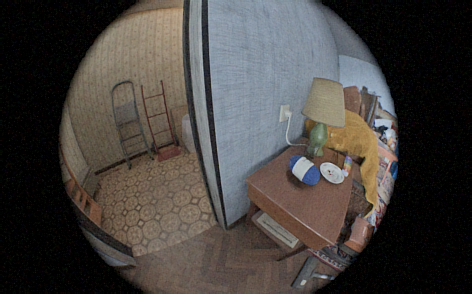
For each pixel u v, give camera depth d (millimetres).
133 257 375
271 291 259
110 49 620
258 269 436
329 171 394
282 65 410
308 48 502
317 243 212
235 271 440
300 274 306
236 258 529
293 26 344
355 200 443
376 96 932
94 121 914
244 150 466
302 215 272
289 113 507
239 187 559
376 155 310
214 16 181
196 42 220
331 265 253
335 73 1535
